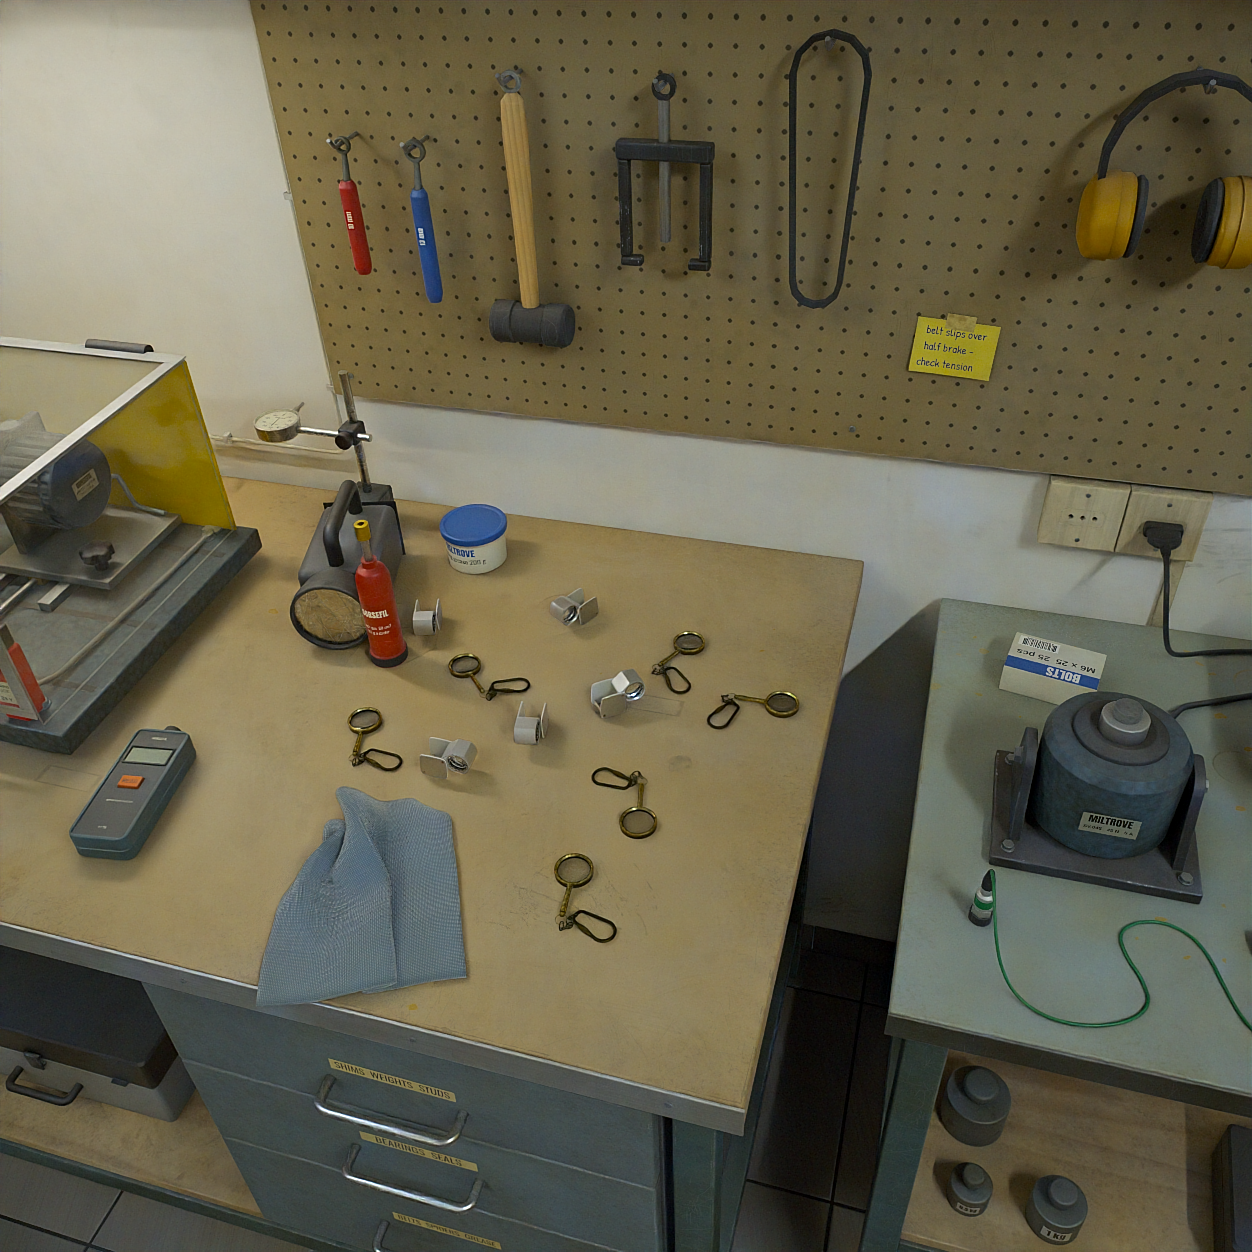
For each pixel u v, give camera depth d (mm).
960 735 1249
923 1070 1083
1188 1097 943
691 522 1493
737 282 1247
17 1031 1543
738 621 1353
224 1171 1535
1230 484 1231
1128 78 1026
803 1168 1688
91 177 1425
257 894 1065
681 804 1132
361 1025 973
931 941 1045
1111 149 1008
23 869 1098
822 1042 1844
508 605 1393
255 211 1390
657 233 1238
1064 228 1119
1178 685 1298
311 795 1160
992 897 991
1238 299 1115
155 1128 1585
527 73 1172
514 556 1473
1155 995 994
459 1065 1028
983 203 1126
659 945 1005
